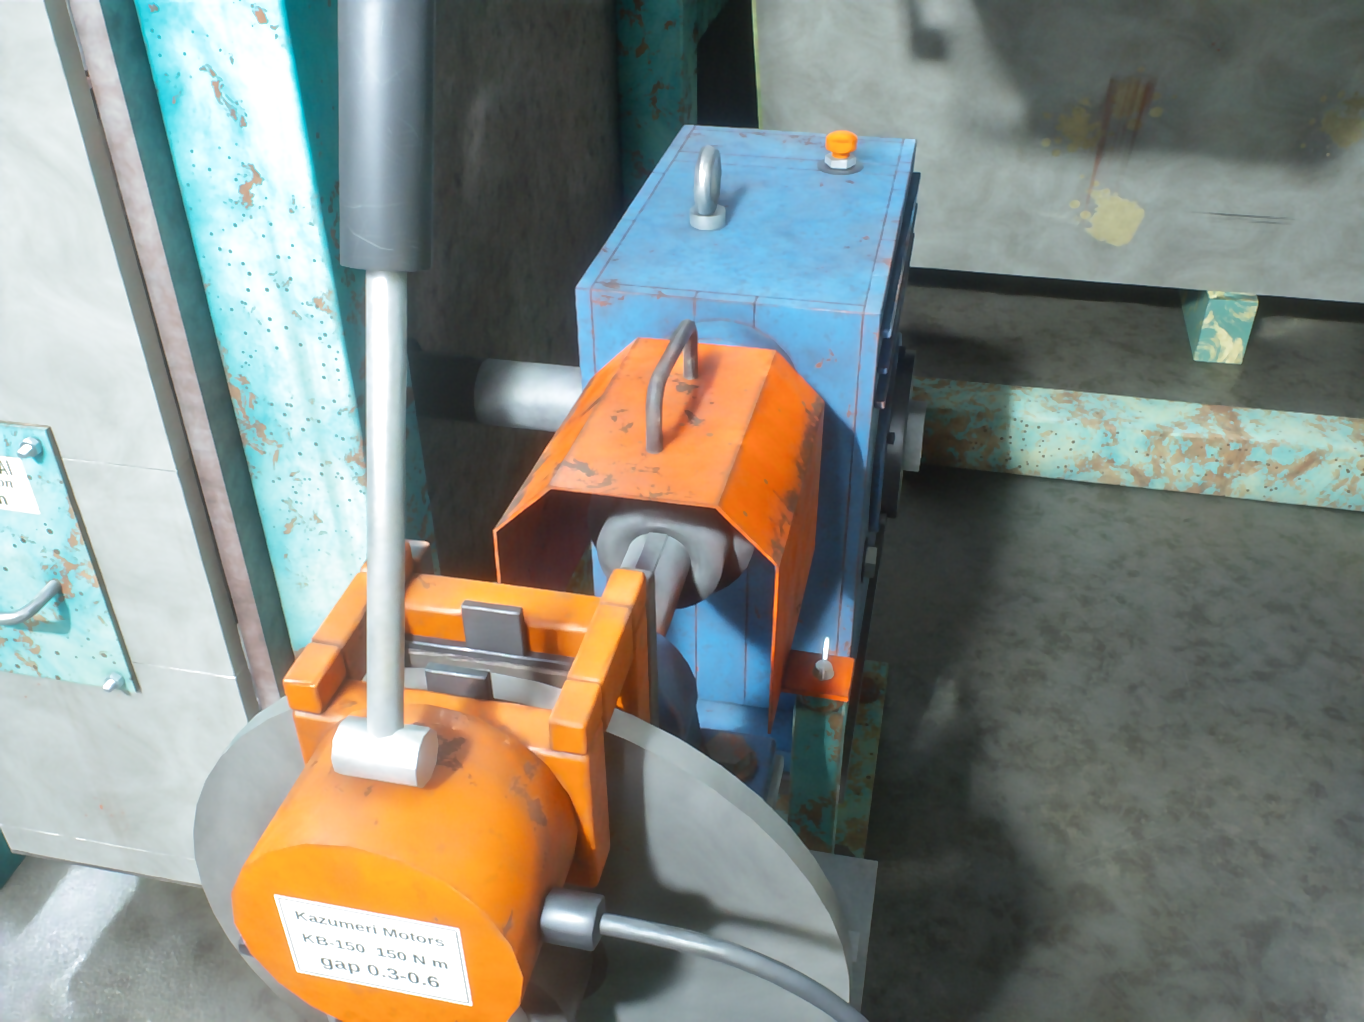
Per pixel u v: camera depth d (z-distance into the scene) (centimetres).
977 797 141.2
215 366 91.6
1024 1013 119.4
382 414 36.7
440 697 45.7
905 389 110.0
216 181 83.7
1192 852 134.7
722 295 92.8
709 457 73.7
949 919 128.1
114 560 99.0
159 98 81.2
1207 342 220.1
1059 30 180.7
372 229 34.6
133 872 123.3
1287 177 194.7
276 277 86.9
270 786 53.9
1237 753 146.3
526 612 49.5
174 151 83.1
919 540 180.3
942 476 193.6
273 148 81.4
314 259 85.5
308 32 79.4
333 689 45.5
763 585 106.2
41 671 107.6
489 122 138.8
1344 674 156.9
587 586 164.1
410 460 102.9
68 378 89.4
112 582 100.4
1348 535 180.3
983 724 150.5
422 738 39.3
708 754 68.8
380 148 34.0
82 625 103.1
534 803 42.5
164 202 83.5
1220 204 201.7
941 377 218.6
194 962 124.8
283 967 42.9
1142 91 186.6
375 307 35.9
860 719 149.1
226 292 88.5
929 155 204.6
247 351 91.0
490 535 155.1
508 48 141.9
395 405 36.7
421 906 39.2
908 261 117.3
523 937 40.3
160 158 82.5
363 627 47.4
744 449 75.0
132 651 104.6
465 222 135.4
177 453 92.1
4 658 107.7
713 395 80.4
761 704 113.9
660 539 77.8
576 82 167.8
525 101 149.4
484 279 142.9
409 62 33.7
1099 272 219.4
